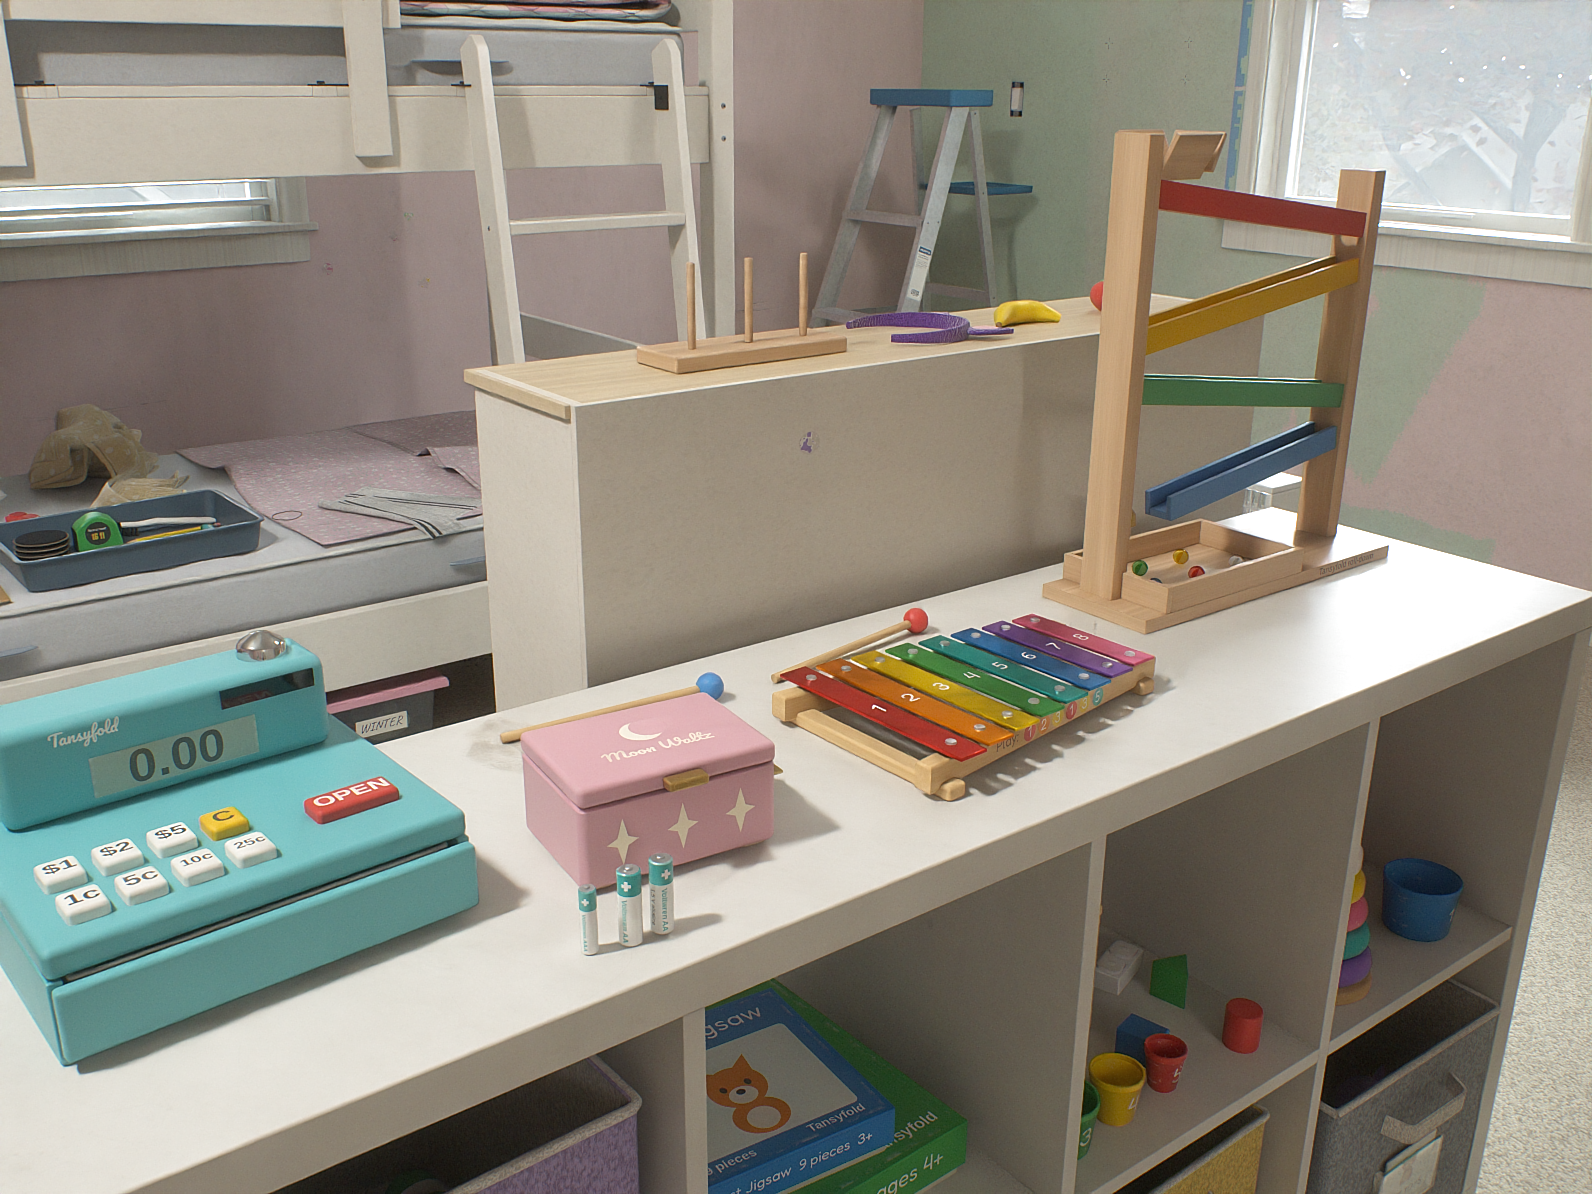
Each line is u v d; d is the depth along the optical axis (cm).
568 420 119.9
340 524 273.7
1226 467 149.3
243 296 374.2
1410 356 367.2
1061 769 108.0
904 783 105.7
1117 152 127.7
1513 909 156.6
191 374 371.7
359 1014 79.2
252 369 380.6
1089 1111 124.2
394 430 345.7
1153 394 134.8
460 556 278.0
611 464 122.2
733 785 94.0
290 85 236.2
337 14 232.7
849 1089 116.5
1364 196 147.2
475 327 415.1
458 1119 113.4
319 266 383.8
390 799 88.0
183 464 318.5
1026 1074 116.9
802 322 141.4
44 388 351.9
